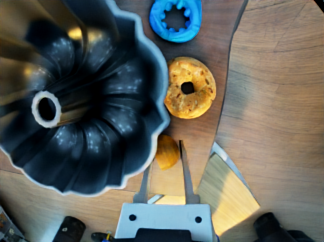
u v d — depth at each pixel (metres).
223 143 0.945
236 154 0.970
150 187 0.309
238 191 0.471
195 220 0.109
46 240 2.399
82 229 1.684
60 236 1.452
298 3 0.494
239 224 1.405
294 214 1.222
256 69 0.622
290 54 0.564
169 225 0.113
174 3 0.125
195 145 0.244
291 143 0.810
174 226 0.111
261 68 0.613
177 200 0.531
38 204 1.705
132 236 0.112
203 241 0.097
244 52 0.590
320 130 0.733
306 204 1.114
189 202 0.134
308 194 1.040
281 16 0.509
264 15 0.510
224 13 0.128
